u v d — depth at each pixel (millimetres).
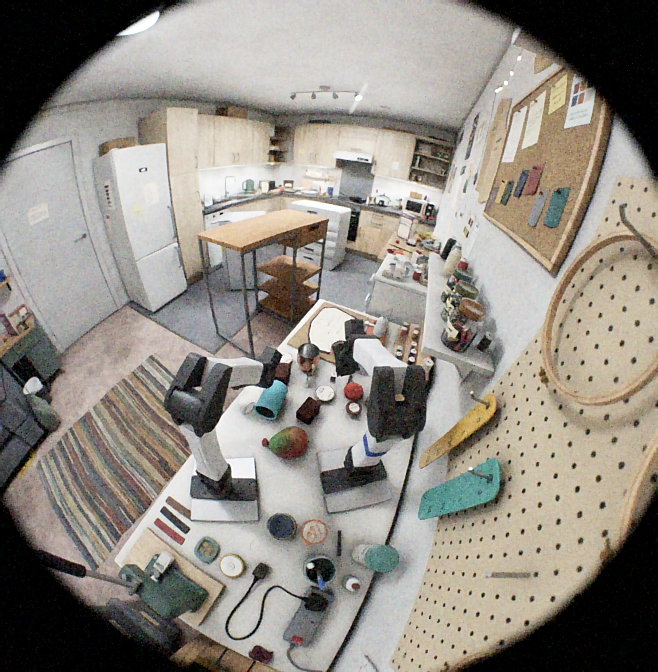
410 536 416
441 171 2749
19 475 590
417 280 1190
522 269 401
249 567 400
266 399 729
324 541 483
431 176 2974
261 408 770
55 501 645
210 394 347
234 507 514
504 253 516
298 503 562
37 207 869
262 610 307
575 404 158
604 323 141
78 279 1571
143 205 1571
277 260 2318
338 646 240
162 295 2216
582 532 74
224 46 696
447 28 388
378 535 502
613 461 83
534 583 80
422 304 1153
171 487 523
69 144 851
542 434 195
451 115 1710
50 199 960
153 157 1402
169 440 1268
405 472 657
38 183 772
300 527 509
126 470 1027
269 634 255
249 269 2526
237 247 1287
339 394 876
